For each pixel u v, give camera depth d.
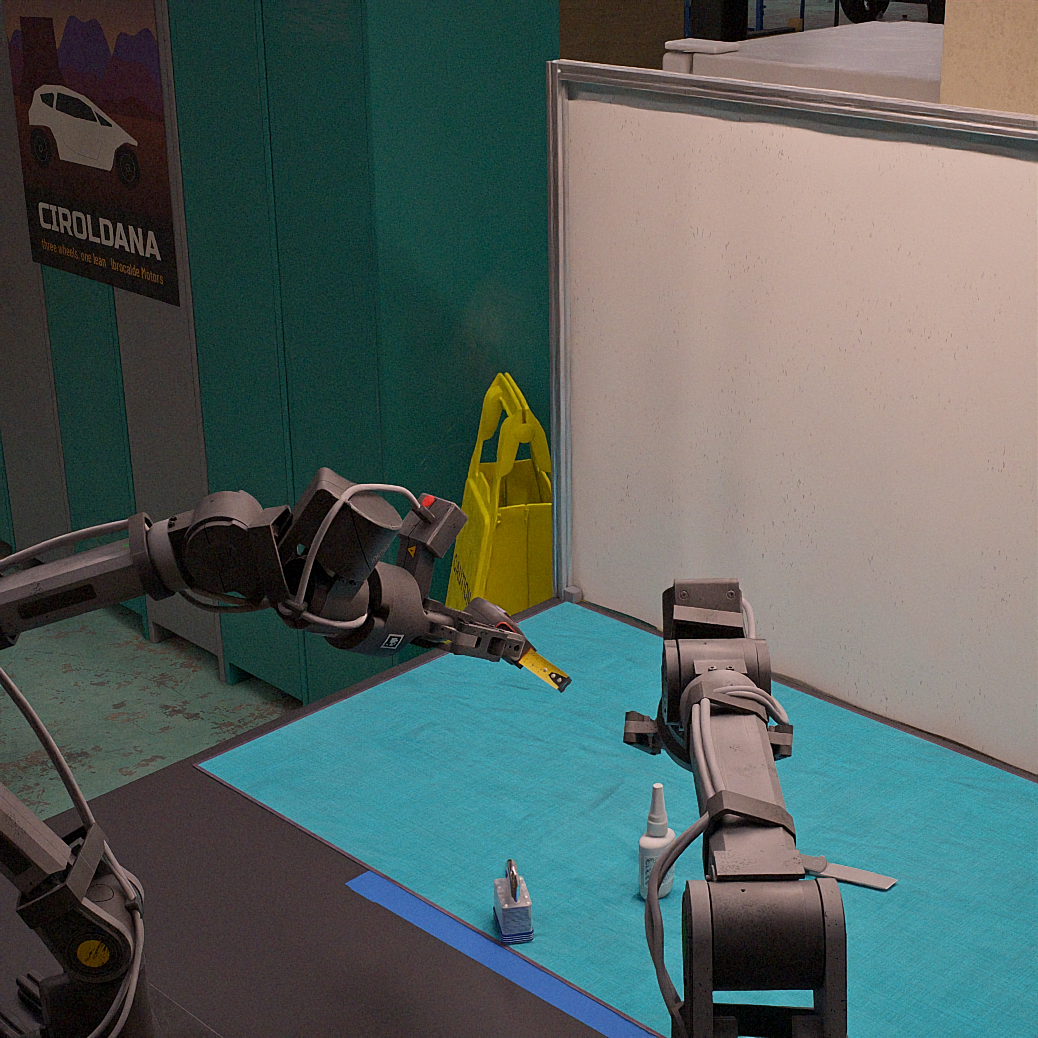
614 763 2.005
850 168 1.926
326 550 1.338
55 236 3.959
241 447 3.641
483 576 2.740
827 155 1.943
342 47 3.066
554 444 2.344
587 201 2.214
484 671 2.223
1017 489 1.886
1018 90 2.046
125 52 3.556
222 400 3.645
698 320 2.138
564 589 2.411
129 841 1.872
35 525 4.424
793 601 2.159
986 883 1.768
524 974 1.648
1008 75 2.050
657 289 2.174
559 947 1.684
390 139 3.099
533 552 2.757
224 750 2.050
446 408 3.361
